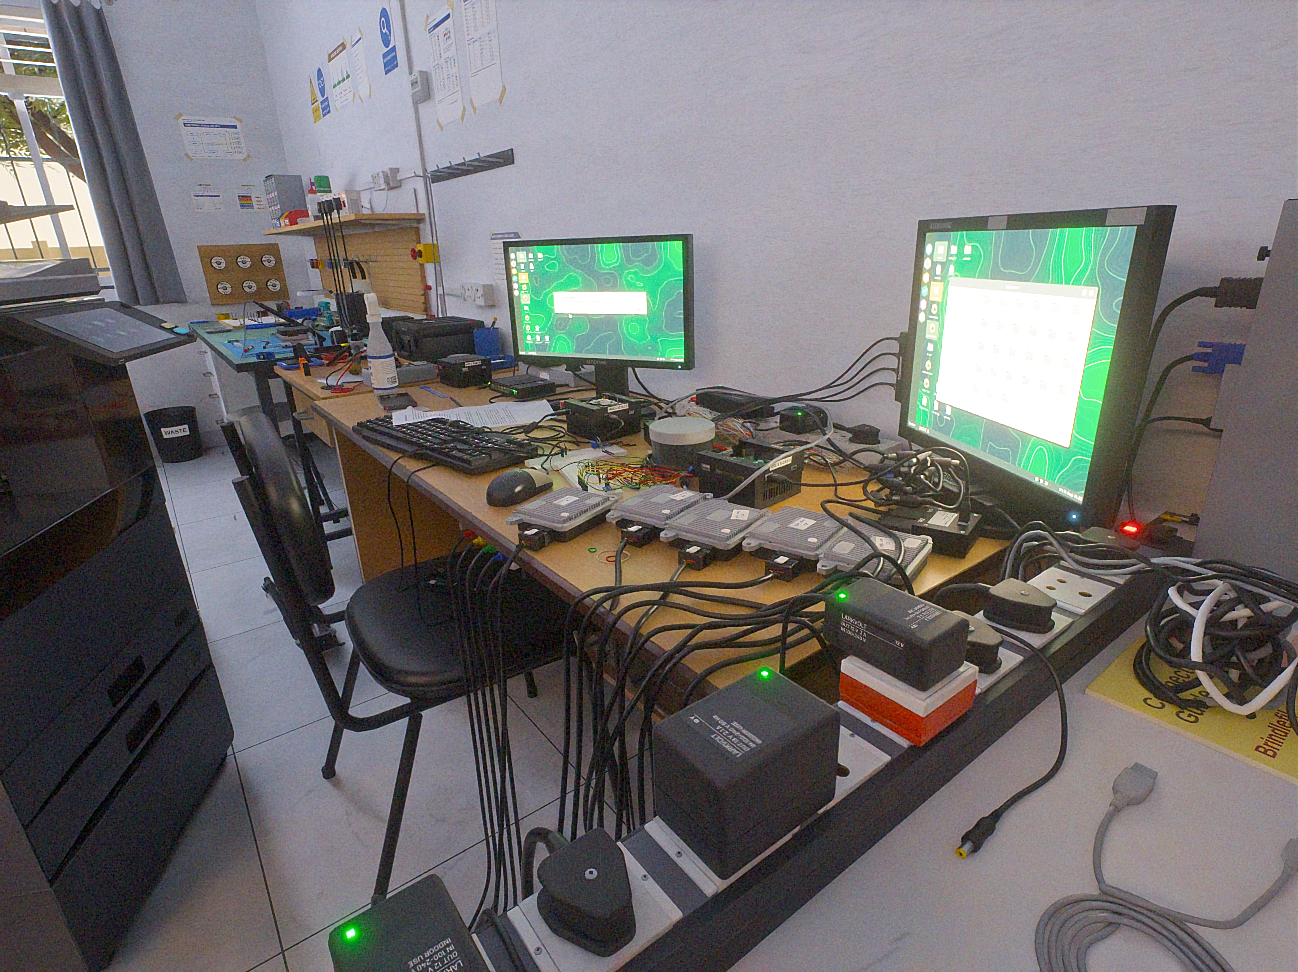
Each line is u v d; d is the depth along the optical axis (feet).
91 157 11.227
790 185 3.811
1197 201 2.419
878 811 1.225
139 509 4.256
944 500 2.781
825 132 3.555
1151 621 1.682
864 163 3.418
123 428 4.170
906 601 1.380
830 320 3.806
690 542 2.592
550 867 0.982
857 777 1.221
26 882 3.231
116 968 3.661
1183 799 1.333
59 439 3.878
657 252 4.272
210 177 12.546
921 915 1.126
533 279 4.736
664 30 4.311
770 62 3.728
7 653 3.133
